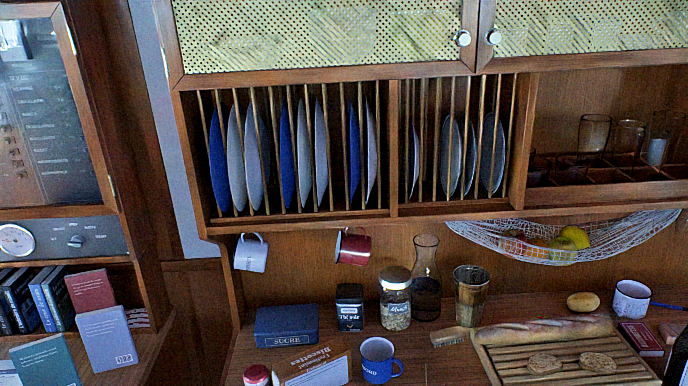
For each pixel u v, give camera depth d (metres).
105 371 1.242
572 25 0.914
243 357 1.292
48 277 1.335
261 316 1.359
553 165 1.263
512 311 1.410
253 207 1.082
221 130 1.018
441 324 1.373
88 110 1.067
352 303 1.317
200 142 1.083
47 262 1.249
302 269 1.423
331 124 1.240
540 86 1.214
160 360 1.347
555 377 1.132
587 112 1.246
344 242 1.177
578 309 1.370
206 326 1.533
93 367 1.229
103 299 1.386
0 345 1.352
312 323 1.322
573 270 1.453
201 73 0.927
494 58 0.929
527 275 1.455
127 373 1.232
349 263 1.194
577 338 1.247
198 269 1.429
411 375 1.207
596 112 1.247
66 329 1.378
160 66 1.191
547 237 1.271
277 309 1.385
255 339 1.308
